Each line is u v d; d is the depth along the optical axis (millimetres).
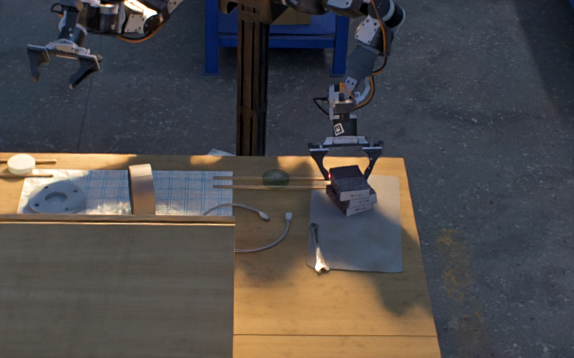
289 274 2707
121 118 4669
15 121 4628
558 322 3814
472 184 4396
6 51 5047
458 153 4553
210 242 2363
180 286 2369
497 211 4270
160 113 4706
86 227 2351
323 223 2855
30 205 2848
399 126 4688
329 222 2859
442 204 4292
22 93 4789
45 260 2354
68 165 3015
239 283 2677
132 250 2359
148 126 4630
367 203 2876
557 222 4230
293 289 2667
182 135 4589
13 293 2358
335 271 2721
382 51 2872
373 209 2905
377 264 2740
